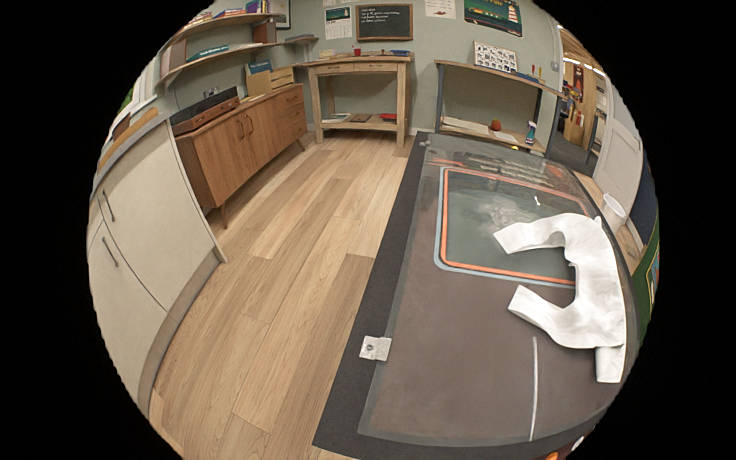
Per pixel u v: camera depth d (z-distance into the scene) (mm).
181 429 486
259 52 1461
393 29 1679
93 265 297
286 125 1755
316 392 747
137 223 581
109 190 383
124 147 393
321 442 177
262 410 671
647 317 494
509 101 1890
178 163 748
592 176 2120
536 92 1691
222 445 512
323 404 714
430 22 1538
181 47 594
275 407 688
